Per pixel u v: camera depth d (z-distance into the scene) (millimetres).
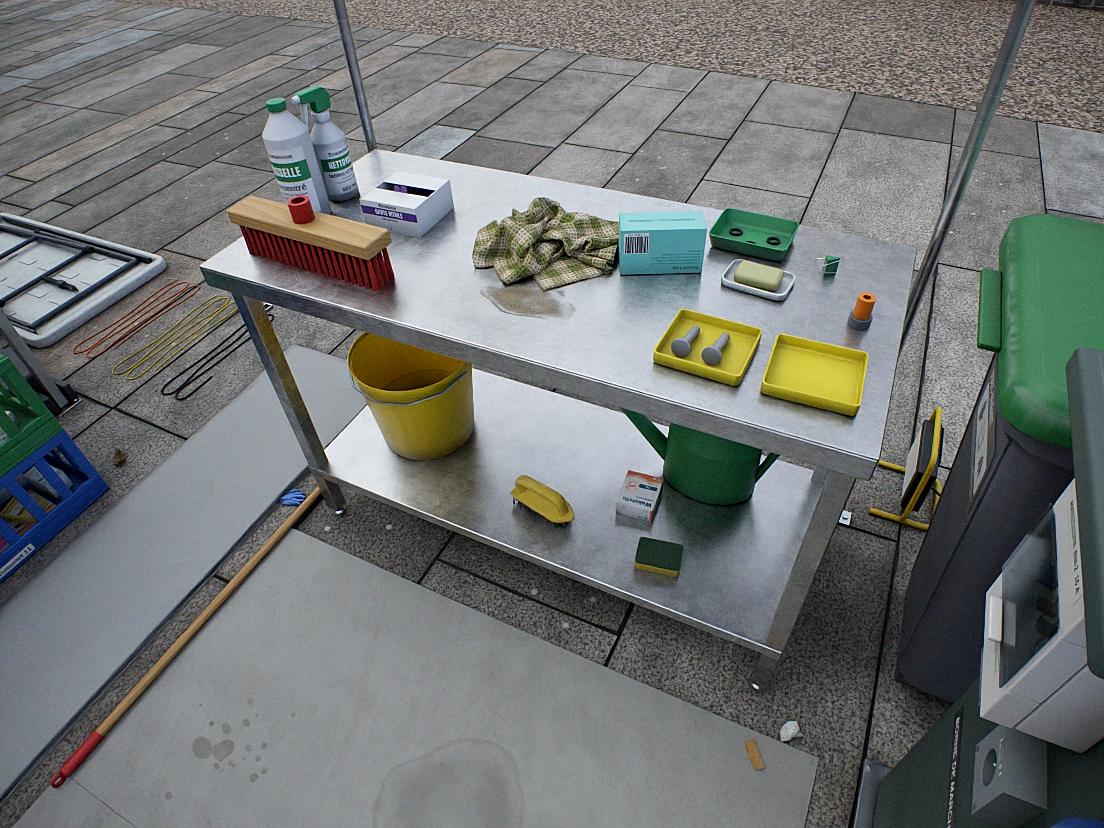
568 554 1458
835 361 965
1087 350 590
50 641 1550
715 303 1083
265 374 2224
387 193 1283
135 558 1713
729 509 1525
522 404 1802
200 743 1386
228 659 1521
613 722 1387
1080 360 585
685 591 1381
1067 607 526
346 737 1387
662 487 1561
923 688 1340
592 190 1382
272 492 1850
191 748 1379
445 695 1443
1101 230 980
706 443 1432
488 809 1279
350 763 1349
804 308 1064
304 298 1157
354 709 1429
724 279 1106
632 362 987
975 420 1173
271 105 1187
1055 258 932
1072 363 595
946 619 1160
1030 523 917
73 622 1584
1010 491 909
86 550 1737
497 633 1542
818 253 1177
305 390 2149
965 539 1045
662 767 1320
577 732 1376
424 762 1345
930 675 1296
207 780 1333
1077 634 510
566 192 1380
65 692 1458
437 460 1671
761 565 1416
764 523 1493
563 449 1679
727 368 964
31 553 1746
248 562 1683
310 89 1260
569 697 1429
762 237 1217
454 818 1269
